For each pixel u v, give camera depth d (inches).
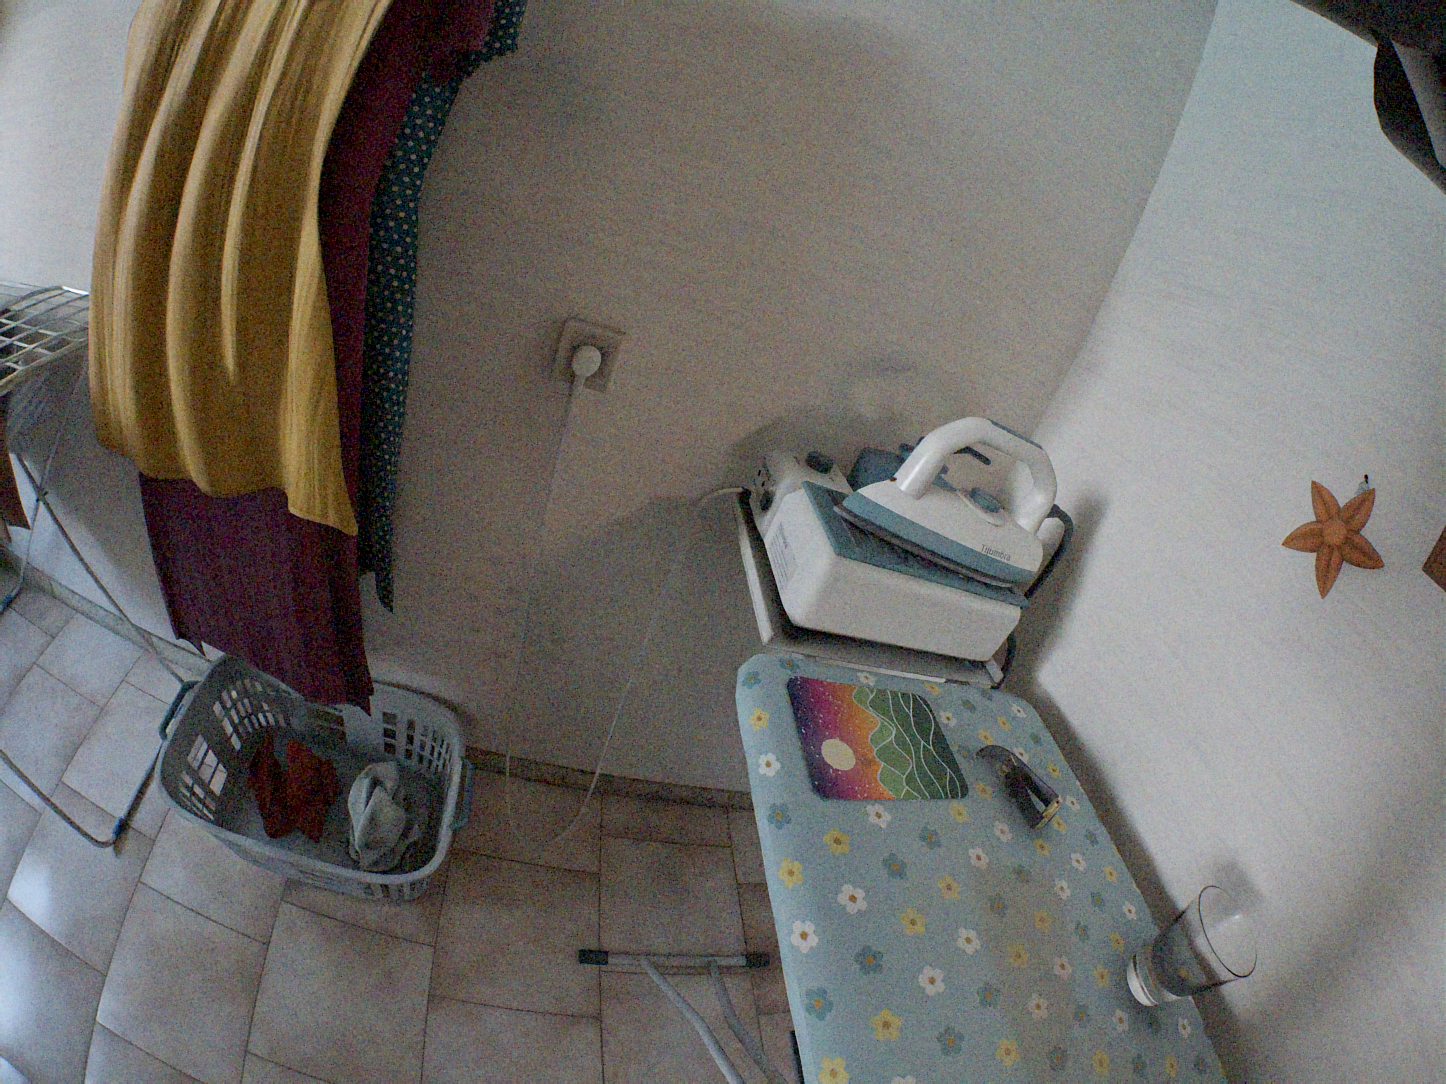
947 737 18.48
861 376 28.75
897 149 22.08
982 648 22.94
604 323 25.32
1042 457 20.69
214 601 21.26
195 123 8.01
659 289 24.81
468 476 28.53
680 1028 29.80
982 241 25.09
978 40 18.64
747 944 38.27
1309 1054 5.22
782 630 21.30
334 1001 20.23
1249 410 17.53
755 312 26.12
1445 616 7.48
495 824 39.13
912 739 17.55
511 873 36.04
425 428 26.53
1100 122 21.10
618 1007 29.77
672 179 21.92
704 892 41.55
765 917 41.19
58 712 19.09
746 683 17.47
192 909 18.36
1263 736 14.02
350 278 15.22
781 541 22.71
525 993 27.97
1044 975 10.36
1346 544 11.97
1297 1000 7.24
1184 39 17.04
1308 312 14.21
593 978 31.16
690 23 17.58
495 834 38.35
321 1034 17.63
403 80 11.89
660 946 35.62
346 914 26.17
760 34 18.25
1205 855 14.41
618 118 19.86
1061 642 26.22
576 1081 23.41
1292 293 14.97
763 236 24.03
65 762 17.15
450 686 37.20
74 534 23.00
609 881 39.16
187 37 5.80
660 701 40.65
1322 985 6.67
